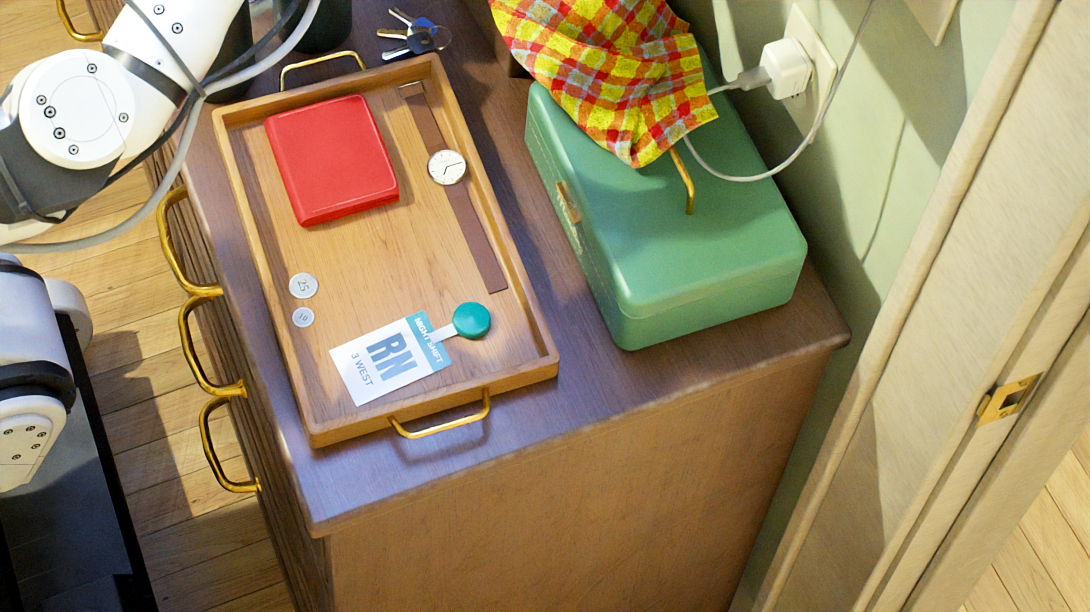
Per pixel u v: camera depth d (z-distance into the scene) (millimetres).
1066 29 1131
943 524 1626
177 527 2339
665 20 1701
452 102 1640
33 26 2788
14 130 1204
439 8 1737
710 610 2084
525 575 1757
